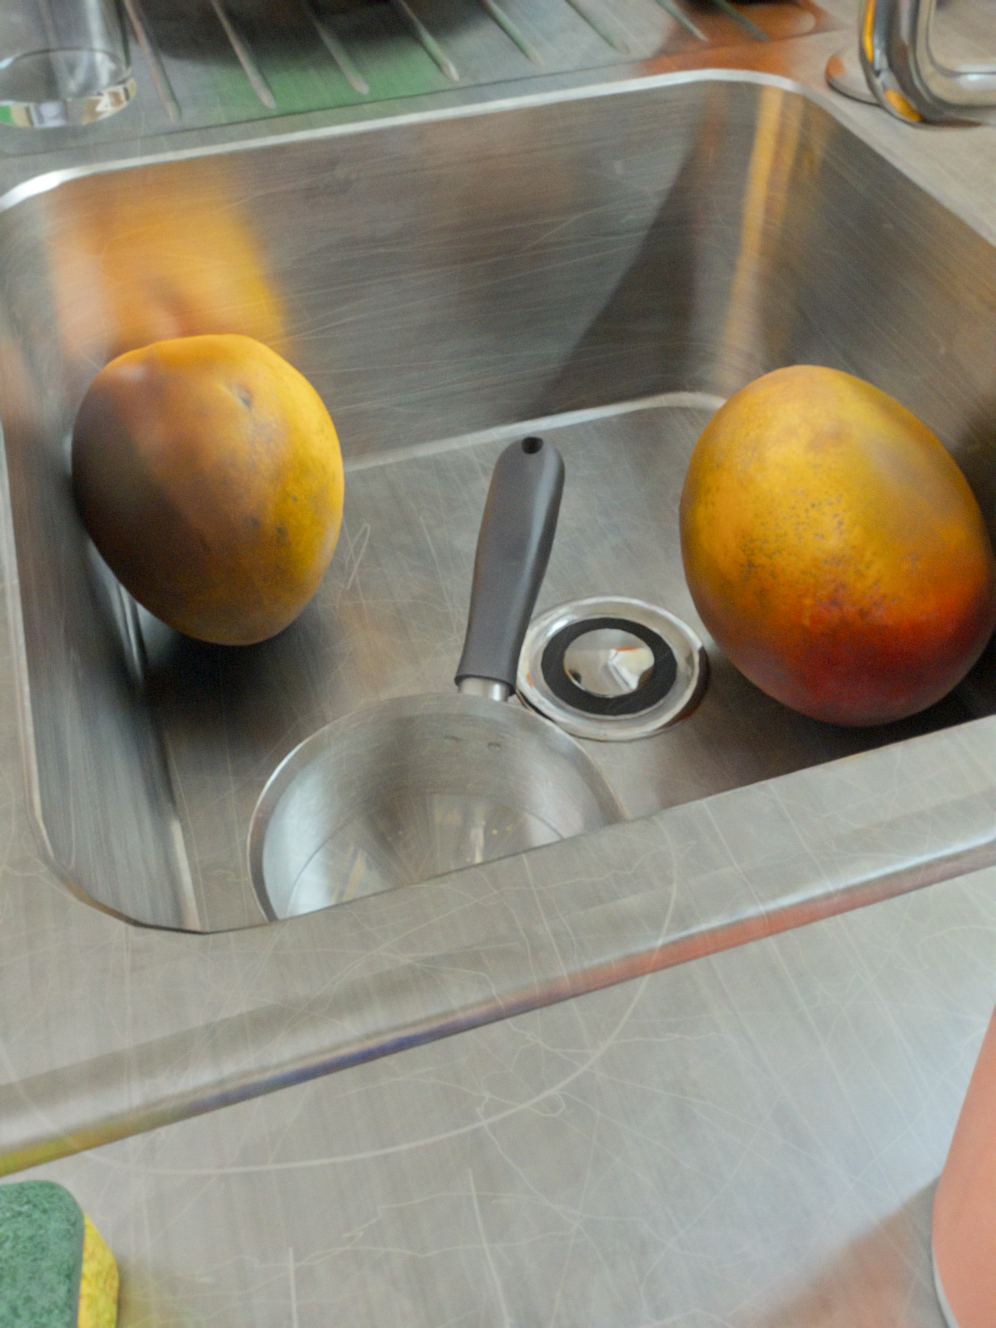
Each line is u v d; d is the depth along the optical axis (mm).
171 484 499
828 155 577
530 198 610
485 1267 230
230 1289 228
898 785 301
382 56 632
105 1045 259
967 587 471
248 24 666
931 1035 260
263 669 570
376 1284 228
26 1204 208
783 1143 245
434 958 271
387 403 658
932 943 274
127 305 581
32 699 334
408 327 633
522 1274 229
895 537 461
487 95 582
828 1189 239
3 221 521
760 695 554
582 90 586
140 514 504
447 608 595
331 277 604
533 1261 231
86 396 532
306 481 525
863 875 282
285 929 277
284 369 541
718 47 632
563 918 278
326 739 465
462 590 604
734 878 283
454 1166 243
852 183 563
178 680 567
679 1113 249
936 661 478
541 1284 228
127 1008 265
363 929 277
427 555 622
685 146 617
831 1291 226
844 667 481
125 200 551
